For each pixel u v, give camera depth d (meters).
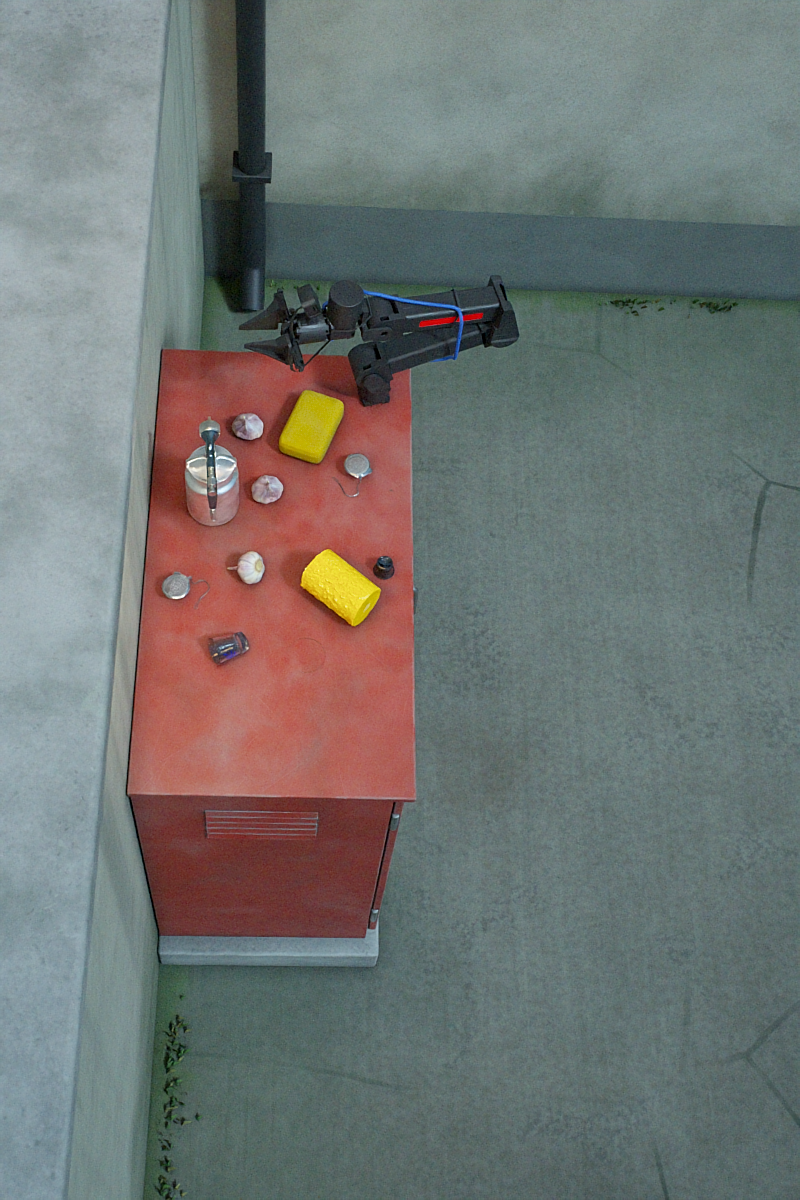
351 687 2.811
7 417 2.108
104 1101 2.520
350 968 3.618
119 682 2.539
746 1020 3.635
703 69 3.843
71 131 2.351
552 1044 3.574
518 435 4.341
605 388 4.438
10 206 2.276
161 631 2.833
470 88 3.889
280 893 3.241
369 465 3.003
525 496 4.250
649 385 4.455
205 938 3.523
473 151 4.082
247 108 3.828
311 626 2.861
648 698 3.997
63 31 2.444
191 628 2.841
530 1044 3.570
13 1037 1.735
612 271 4.512
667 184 4.199
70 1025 1.747
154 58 2.433
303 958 3.544
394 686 2.818
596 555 4.181
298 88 3.884
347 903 3.308
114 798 2.520
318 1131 3.447
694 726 3.971
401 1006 3.587
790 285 4.576
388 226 4.333
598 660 4.036
